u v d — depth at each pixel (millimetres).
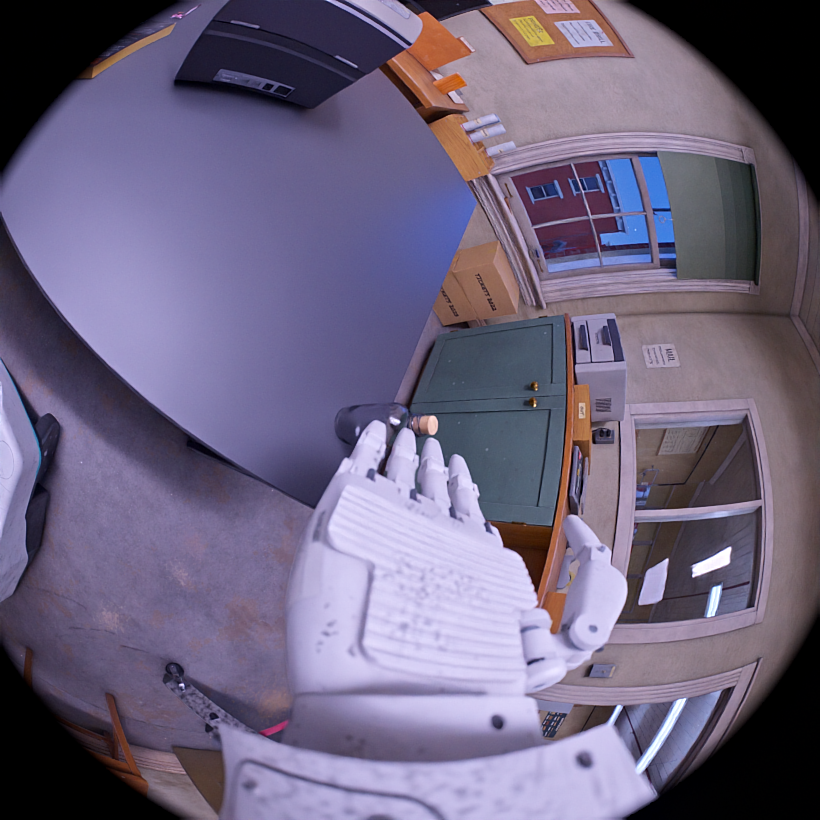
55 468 326
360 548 65
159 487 625
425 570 68
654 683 380
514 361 1262
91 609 295
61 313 79
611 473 1151
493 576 77
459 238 545
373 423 179
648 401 1200
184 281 163
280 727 396
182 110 97
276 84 149
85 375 434
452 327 2046
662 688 324
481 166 906
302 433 254
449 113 864
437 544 82
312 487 259
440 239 477
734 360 855
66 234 62
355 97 293
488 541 103
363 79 304
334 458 282
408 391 1604
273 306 231
